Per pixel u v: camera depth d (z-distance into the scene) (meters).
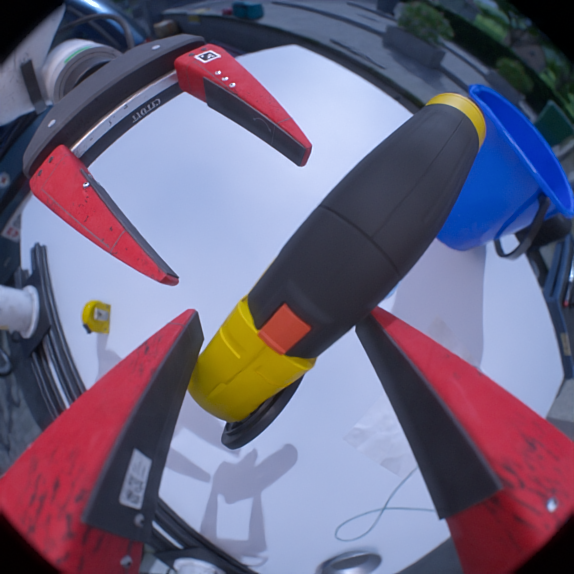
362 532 0.268
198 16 1.485
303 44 1.167
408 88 0.927
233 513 0.276
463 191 0.264
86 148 0.085
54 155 0.064
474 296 0.372
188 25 1.807
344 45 1.041
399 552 0.244
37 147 0.055
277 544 0.259
